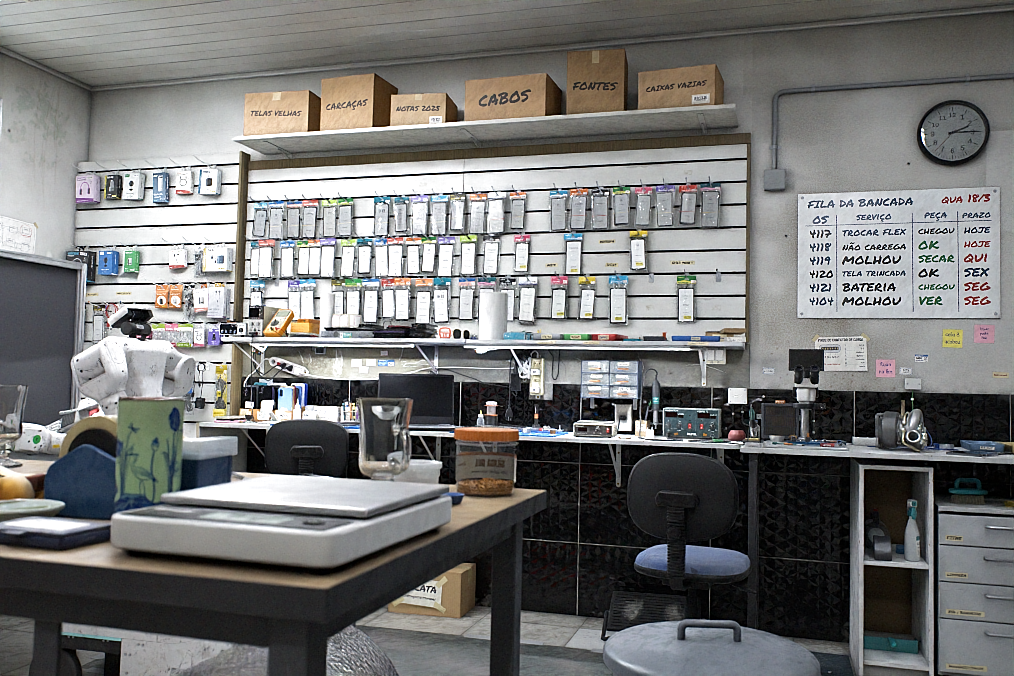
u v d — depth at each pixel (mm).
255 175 4738
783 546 3882
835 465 3840
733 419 3966
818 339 3894
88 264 4864
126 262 4820
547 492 4198
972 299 3723
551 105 4087
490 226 4313
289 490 986
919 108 3829
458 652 3531
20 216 4628
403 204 4468
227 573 800
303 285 4587
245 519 844
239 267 4681
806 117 3961
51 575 835
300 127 4388
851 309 3857
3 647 3466
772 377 3941
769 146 3999
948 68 3805
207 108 4870
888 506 3663
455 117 4362
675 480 3127
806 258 3922
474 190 4376
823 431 3861
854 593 3467
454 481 4333
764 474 3922
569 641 3718
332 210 4581
